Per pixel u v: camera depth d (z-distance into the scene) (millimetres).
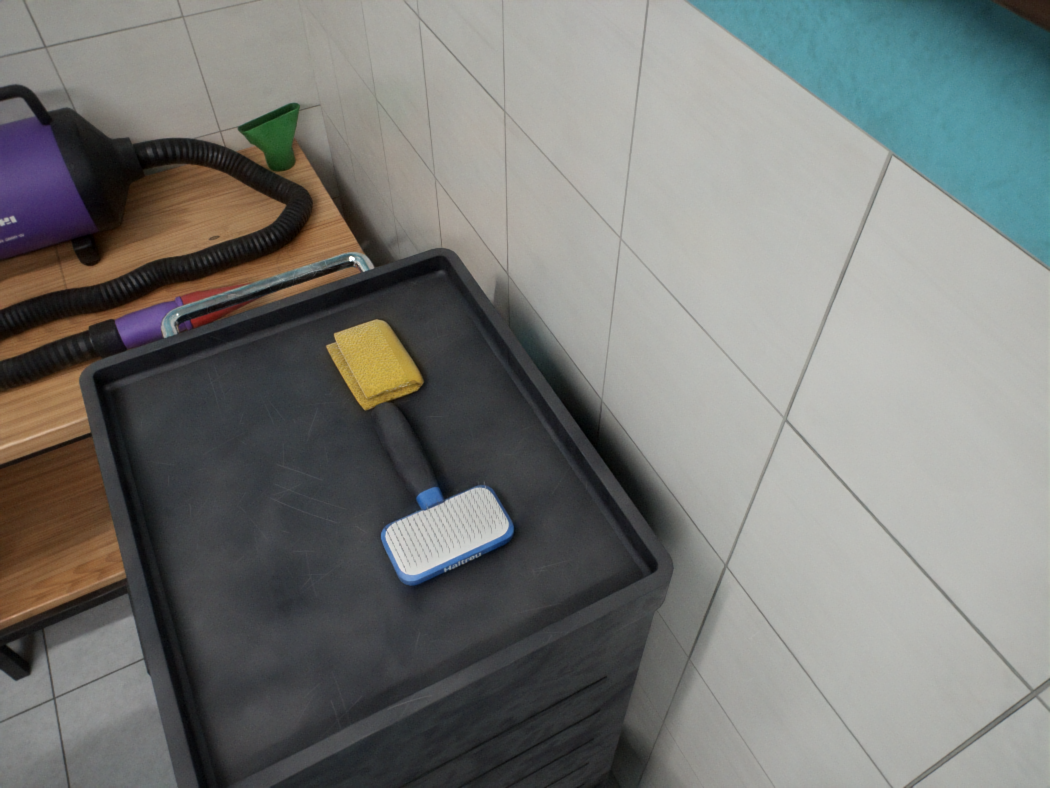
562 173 695
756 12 423
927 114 354
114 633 1485
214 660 599
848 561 528
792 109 425
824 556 550
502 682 594
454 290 841
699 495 685
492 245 922
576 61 606
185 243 1305
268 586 635
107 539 1422
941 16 331
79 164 1156
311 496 687
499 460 710
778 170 452
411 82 969
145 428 730
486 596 631
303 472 702
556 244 761
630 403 742
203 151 1292
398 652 603
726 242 520
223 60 1348
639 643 727
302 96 1456
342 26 1153
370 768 624
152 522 670
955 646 464
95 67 1265
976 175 343
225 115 1414
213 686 587
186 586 635
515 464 708
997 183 336
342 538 662
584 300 750
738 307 534
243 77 1383
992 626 432
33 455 1109
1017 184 328
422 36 878
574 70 613
